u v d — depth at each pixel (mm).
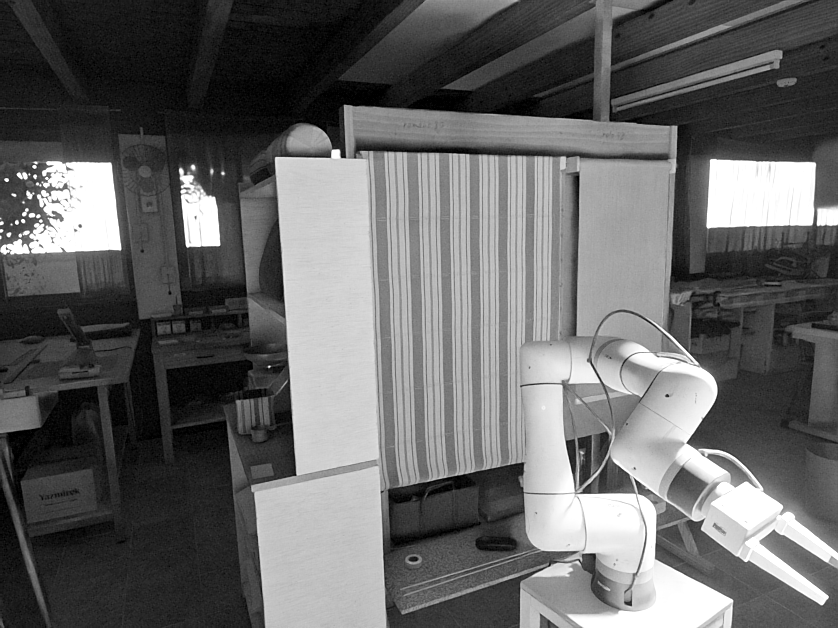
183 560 2671
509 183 2036
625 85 3987
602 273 2274
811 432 3943
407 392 1985
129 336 3741
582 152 2232
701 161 6154
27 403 2545
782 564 813
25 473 2737
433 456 2058
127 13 2709
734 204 6420
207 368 4366
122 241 3973
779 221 6824
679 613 1315
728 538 876
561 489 1339
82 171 3812
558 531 1316
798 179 6810
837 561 829
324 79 3369
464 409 2094
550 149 2168
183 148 4056
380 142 1885
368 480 1678
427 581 1978
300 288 1512
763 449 3753
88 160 3785
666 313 2529
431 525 2435
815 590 779
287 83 4078
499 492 2827
